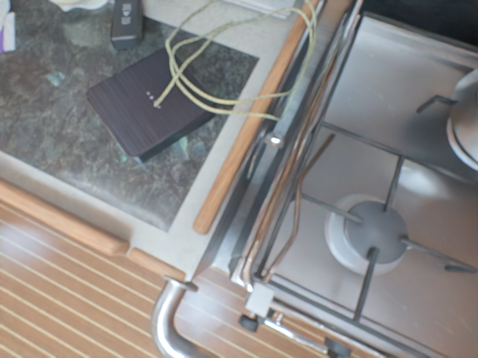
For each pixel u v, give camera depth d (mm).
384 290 308
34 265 1114
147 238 271
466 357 286
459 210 337
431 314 300
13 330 1038
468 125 310
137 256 263
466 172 353
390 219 307
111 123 286
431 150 363
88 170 293
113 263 1115
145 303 1067
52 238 1149
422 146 365
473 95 306
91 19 362
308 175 353
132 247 268
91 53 344
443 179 350
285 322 1043
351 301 304
